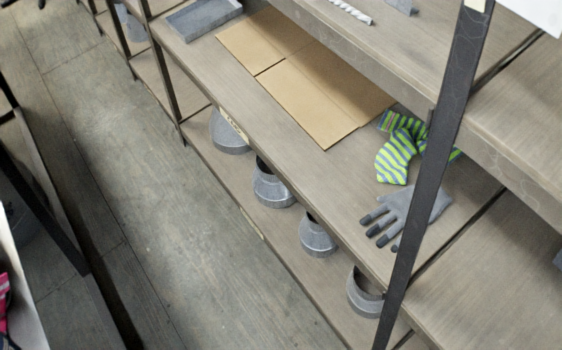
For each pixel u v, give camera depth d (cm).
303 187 111.0
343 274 148.9
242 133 127.4
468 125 53.9
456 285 92.7
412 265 80.0
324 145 117.4
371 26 65.4
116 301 164.0
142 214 185.9
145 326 157.4
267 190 162.2
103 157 207.0
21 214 174.3
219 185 191.1
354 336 136.7
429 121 58.2
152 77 218.6
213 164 182.3
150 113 221.6
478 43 46.3
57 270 173.9
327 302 143.7
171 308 160.5
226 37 149.0
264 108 128.9
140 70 222.7
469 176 108.4
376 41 63.3
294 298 158.3
